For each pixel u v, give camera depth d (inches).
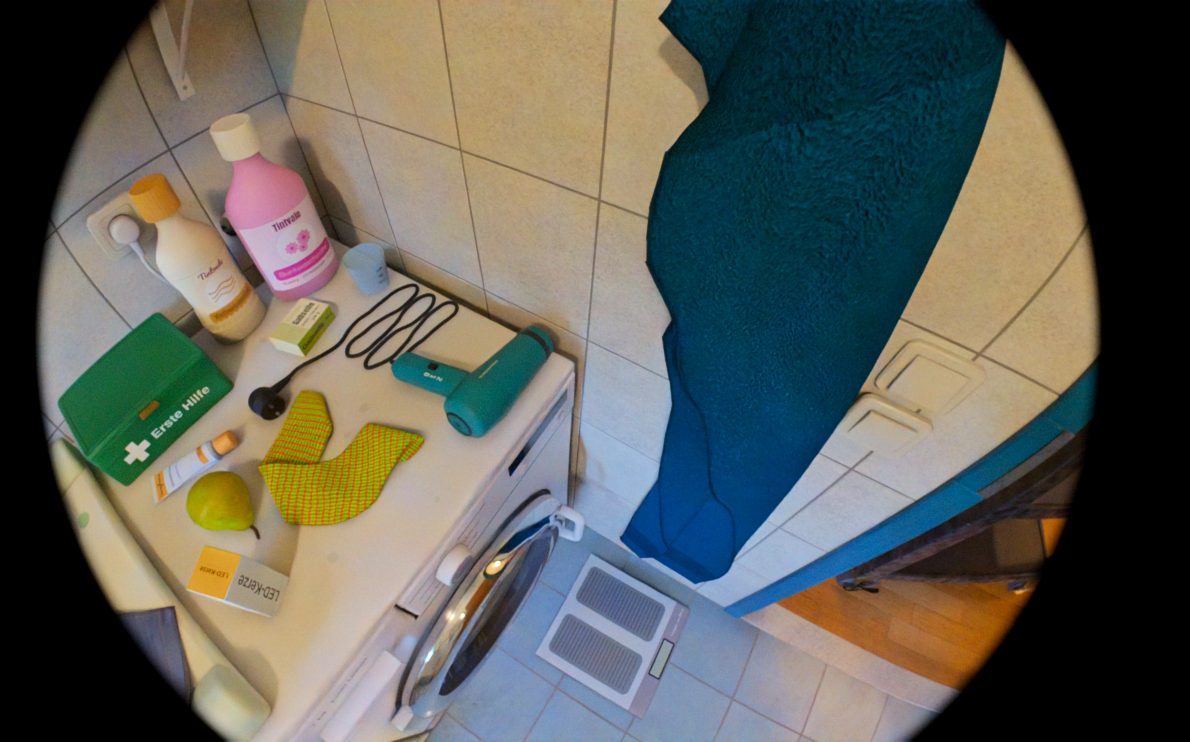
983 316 13.92
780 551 32.21
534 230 23.44
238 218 23.74
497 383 22.33
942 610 45.83
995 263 12.67
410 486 21.61
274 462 21.89
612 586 47.86
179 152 23.75
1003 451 16.15
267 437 22.94
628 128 16.81
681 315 15.87
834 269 11.81
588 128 17.72
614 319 24.77
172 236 21.22
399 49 19.93
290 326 26.23
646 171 17.64
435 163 24.07
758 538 32.66
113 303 23.67
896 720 38.79
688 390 18.12
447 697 29.32
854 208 10.62
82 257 21.02
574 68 16.28
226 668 15.24
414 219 28.84
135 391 20.63
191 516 18.08
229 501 18.68
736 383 17.55
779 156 10.54
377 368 25.91
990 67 7.32
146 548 18.81
